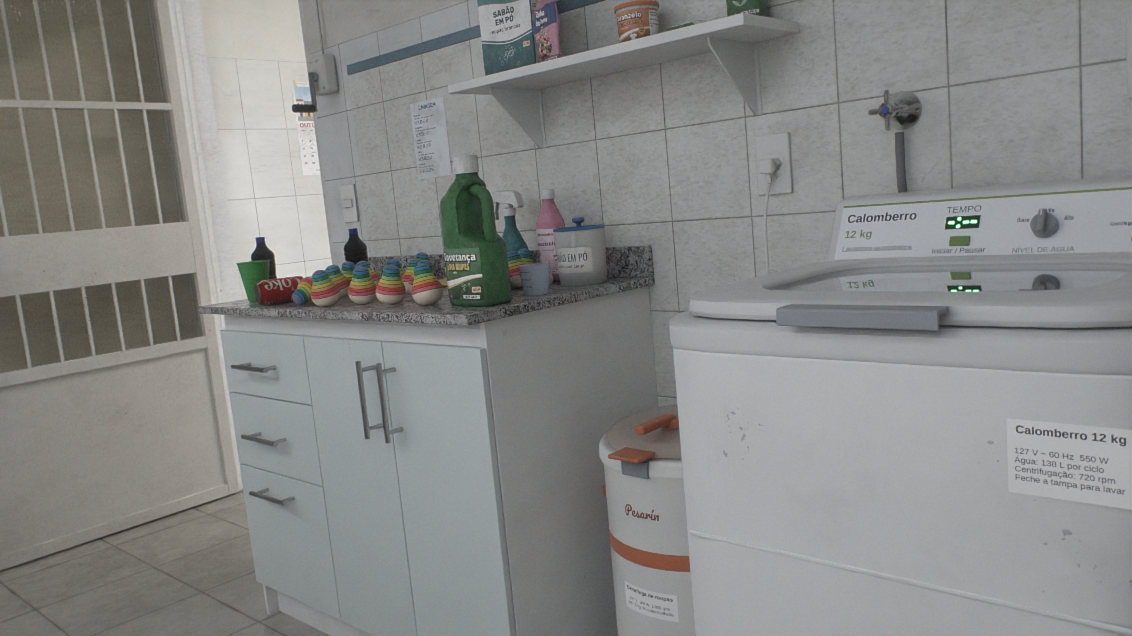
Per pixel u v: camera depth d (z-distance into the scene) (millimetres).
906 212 1450
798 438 1025
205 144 3547
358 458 1984
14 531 3016
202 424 3513
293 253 4007
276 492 2277
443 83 2372
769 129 1742
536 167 2188
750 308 1056
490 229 1679
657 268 1984
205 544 3062
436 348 1727
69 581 2839
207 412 3528
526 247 2143
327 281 1973
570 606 1837
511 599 1713
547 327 1769
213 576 2770
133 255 3284
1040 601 870
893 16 1546
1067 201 1290
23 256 3008
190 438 3477
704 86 1826
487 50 2085
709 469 1122
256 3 3852
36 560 3059
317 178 4089
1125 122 1338
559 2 2051
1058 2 1373
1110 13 1329
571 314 1820
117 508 3271
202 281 3485
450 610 1836
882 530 971
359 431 1963
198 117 3524
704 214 1876
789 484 1043
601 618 1911
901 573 964
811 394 1004
